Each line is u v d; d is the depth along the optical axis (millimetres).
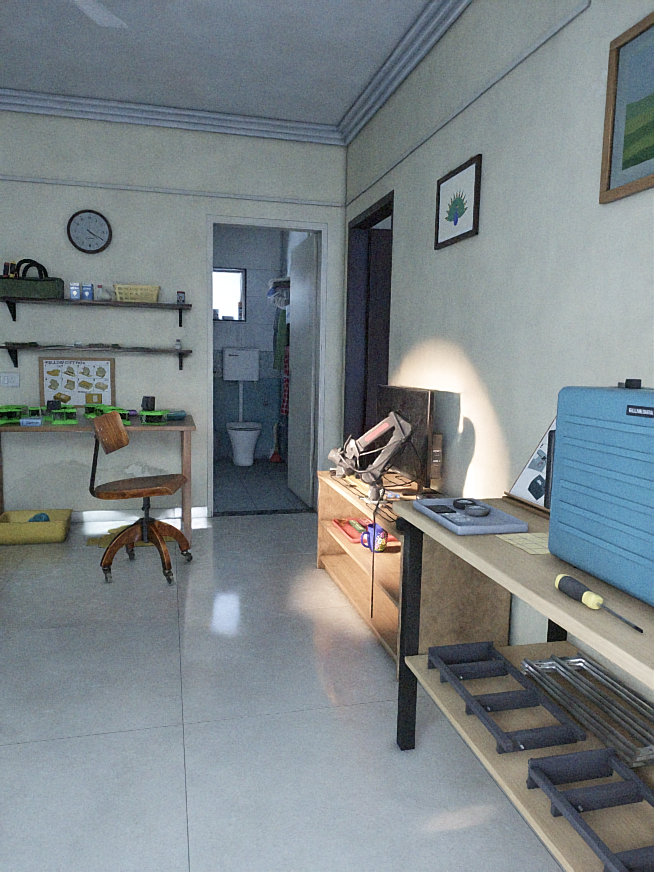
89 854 1500
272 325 7232
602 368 1911
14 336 4198
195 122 4259
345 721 2071
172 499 4577
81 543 3944
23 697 2174
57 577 3340
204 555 3759
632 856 1077
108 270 4288
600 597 1091
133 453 4473
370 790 1743
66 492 4396
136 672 2361
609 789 1240
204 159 4349
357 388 4684
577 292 2024
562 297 2101
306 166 4519
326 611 2967
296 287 5309
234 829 1589
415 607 1873
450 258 2926
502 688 1710
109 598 3069
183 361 4479
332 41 3259
